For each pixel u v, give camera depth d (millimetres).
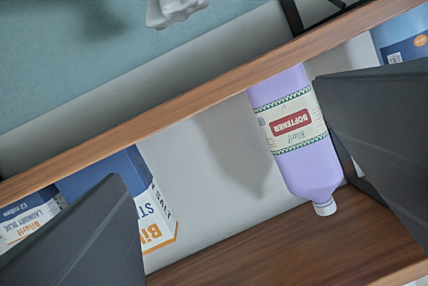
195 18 484
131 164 377
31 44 479
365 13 273
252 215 568
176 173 541
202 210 560
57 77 493
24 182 291
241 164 544
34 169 289
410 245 362
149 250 406
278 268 430
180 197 552
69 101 503
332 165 391
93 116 511
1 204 295
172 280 524
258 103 384
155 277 559
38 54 483
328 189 406
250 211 566
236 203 561
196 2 307
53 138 516
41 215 391
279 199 564
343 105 61
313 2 489
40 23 473
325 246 428
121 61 492
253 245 511
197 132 527
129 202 80
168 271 558
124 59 492
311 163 393
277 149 399
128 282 65
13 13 468
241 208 564
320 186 402
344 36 276
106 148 288
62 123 511
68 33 479
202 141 531
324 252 418
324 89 68
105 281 58
